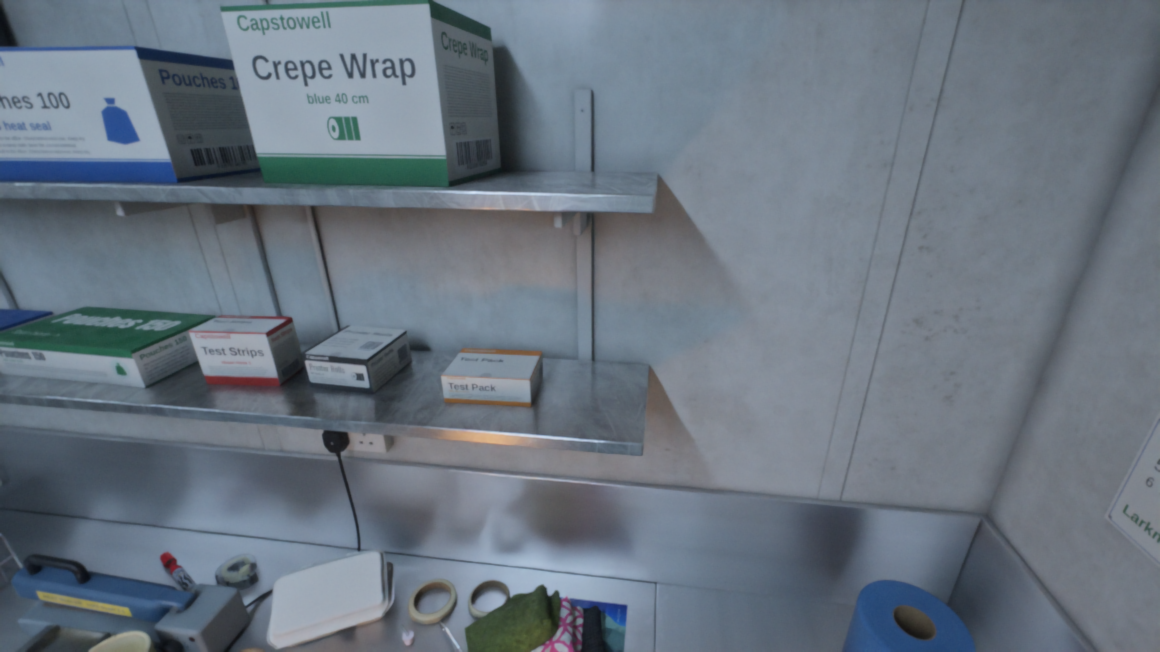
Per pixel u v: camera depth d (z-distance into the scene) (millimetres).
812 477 973
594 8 714
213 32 796
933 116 710
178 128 649
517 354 831
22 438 1214
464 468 1077
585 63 743
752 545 1041
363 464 1098
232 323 827
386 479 1106
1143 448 653
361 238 902
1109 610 692
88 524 1282
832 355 870
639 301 878
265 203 618
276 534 1227
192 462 1168
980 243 767
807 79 713
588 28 724
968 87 691
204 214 925
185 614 937
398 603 1073
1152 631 633
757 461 975
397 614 1049
